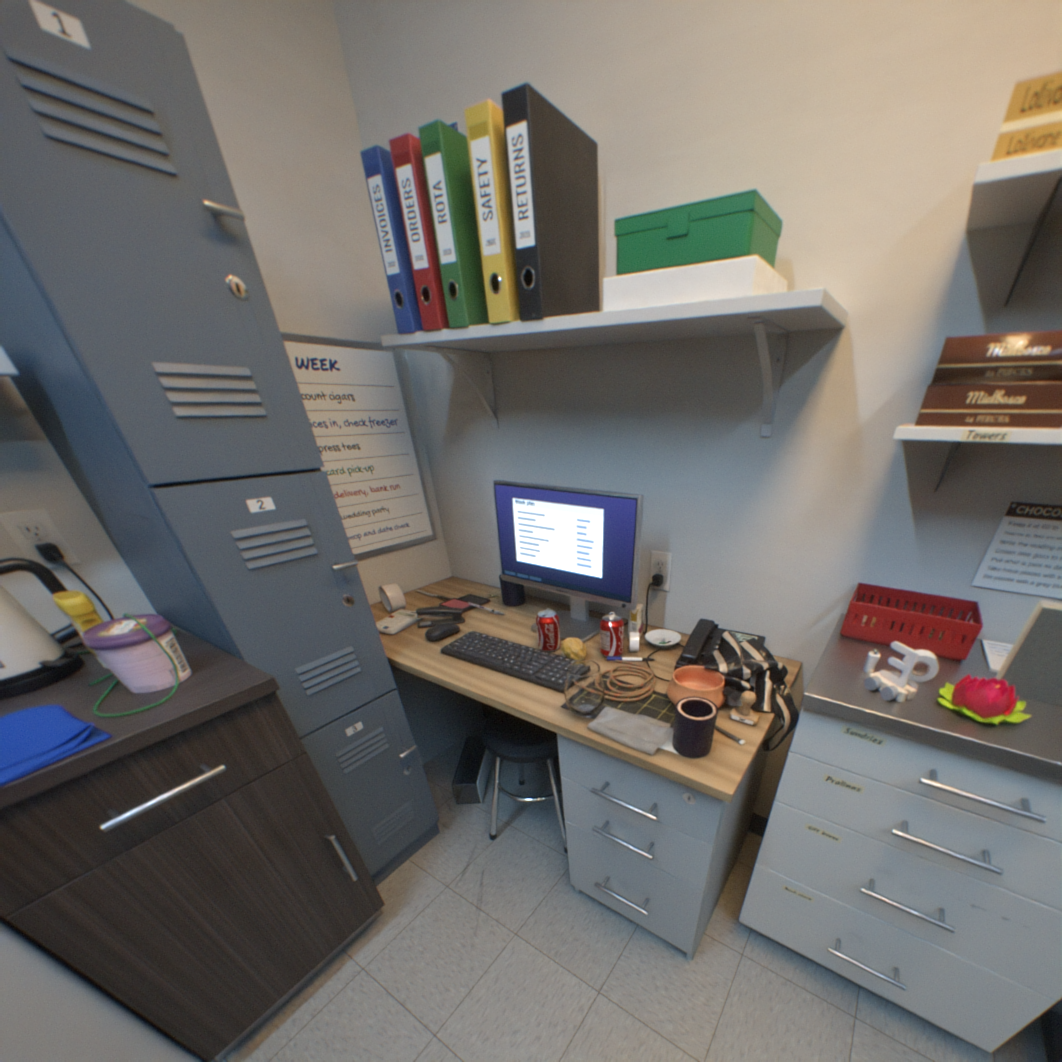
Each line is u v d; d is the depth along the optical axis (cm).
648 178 91.6
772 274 78.3
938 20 65.7
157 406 72.0
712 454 110.5
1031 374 63.8
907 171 73.8
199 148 67.9
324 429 130.3
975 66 65.9
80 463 86.9
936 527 94.2
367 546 151.2
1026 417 66.0
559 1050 109.4
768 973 124.4
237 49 96.5
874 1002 118.3
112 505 88.9
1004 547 89.6
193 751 79.4
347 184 119.2
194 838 83.5
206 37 92.5
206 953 91.6
